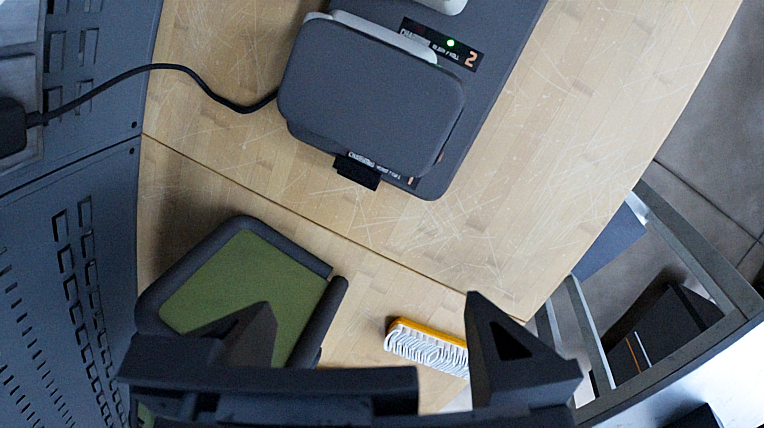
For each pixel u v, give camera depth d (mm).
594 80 287
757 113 963
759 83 919
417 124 226
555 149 321
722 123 1021
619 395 468
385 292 431
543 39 283
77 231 354
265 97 357
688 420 415
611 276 1376
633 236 965
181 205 442
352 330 470
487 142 333
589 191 330
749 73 918
